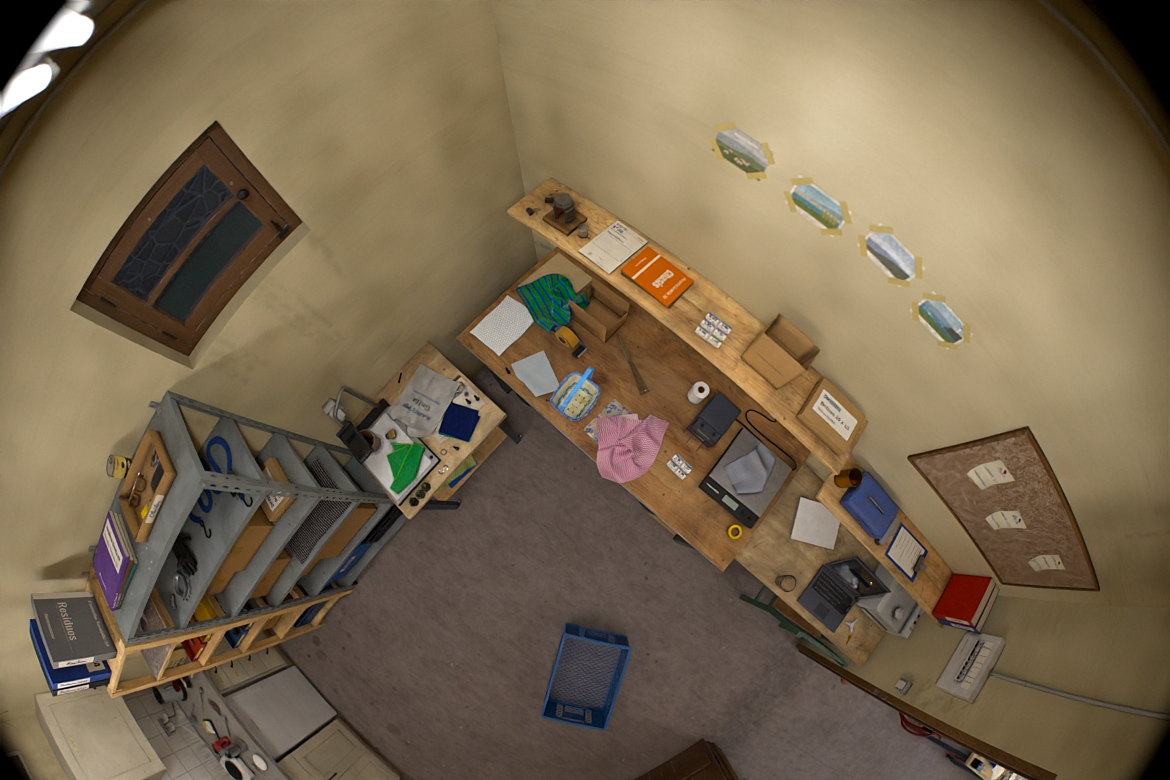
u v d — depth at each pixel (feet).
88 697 1.861
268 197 2.617
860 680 4.910
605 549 7.952
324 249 3.448
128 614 2.074
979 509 2.994
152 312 2.188
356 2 1.578
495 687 7.276
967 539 3.512
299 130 2.224
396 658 7.388
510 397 8.680
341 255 3.704
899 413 3.363
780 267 3.293
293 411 4.665
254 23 1.136
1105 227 0.628
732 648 7.403
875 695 4.445
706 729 6.956
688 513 5.228
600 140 3.492
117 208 1.242
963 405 2.537
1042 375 1.615
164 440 2.502
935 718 2.975
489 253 5.969
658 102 2.620
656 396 5.590
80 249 1.100
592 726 6.391
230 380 3.383
